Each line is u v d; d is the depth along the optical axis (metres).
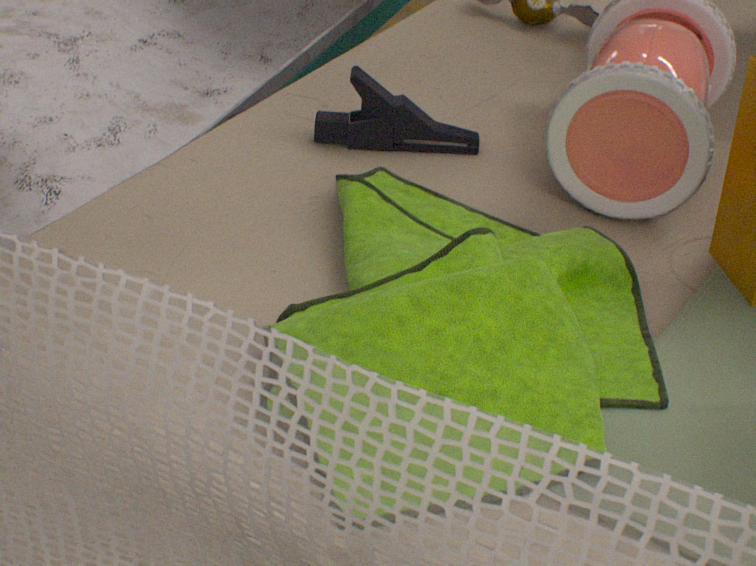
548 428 0.564
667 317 0.661
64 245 0.687
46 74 1.016
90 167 0.900
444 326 0.592
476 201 0.747
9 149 0.914
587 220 0.736
